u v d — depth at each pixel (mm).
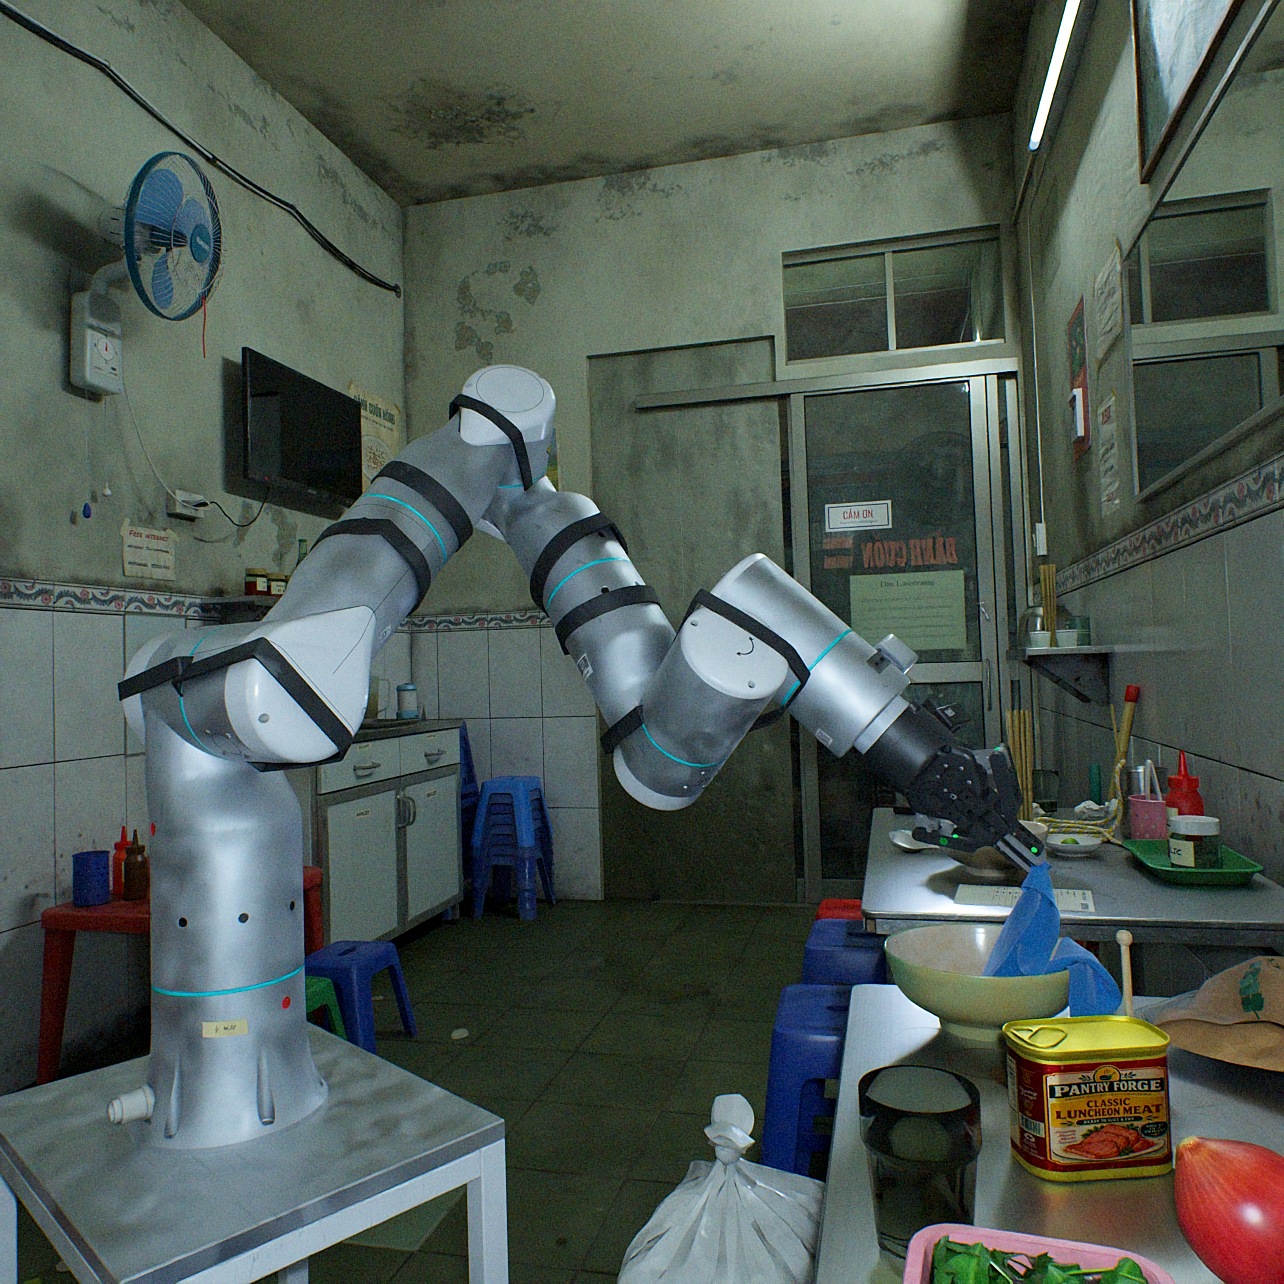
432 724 3726
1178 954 2053
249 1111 804
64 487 2658
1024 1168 645
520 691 4408
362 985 2542
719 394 4222
